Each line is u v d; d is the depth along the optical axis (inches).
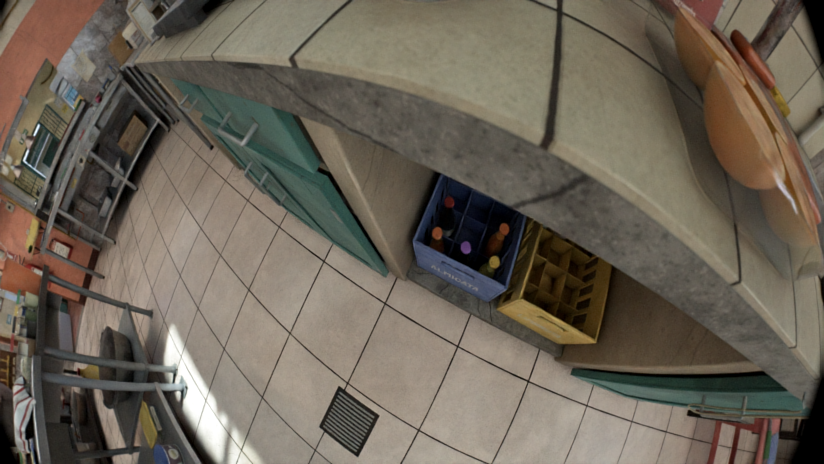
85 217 46.87
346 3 5.64
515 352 31.95
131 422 21.80
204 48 7.24
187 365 35.75
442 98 3.92
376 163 15.51
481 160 4.65
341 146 11.47
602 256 4.46
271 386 33.82
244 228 45.81
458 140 4.57
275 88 6.51
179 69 10.04
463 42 4.23
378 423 30.67
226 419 31.47
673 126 3.01
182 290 42.55
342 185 15.70
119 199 65.54
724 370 4.53
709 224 2.17
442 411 30.39
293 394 33.18
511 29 4.33
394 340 35.12
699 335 7.40
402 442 29.22
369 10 5.22
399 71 4.06
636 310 16.20
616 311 19.70
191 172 56.61
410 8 5.00
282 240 43.50
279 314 38.42
